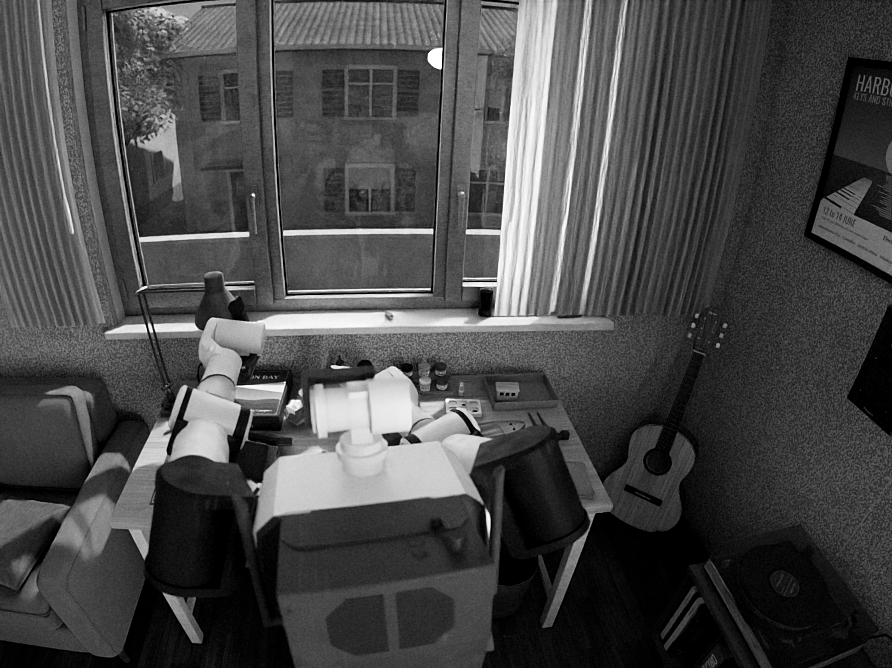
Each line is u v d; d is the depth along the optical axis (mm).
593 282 1732
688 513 2139
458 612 448
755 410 1721
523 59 1301
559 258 1704
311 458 630
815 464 1405
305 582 415
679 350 2011
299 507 525
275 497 541
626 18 1305
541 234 1642
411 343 1838
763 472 1660
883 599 1070
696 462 2099
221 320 993
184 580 522
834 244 1300
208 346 928
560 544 612
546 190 1566
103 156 1401
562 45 1335
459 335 1845
